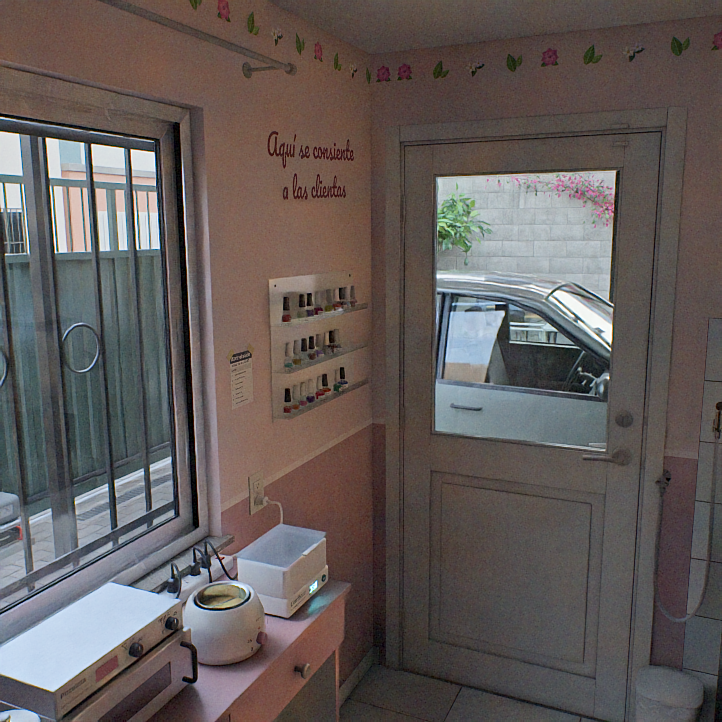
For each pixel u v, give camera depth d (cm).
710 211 224.8
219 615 146.2
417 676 293.9
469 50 246.8
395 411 278.7
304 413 234.5
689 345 233.4
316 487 245.7
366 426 280.3
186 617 149.3
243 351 200.1
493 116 247.1
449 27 227.3
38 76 138.3
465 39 241.8
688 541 243.3
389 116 262.1
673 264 230.3
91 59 144.6
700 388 234.2
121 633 128.0
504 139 246.6
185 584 174.9
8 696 116.6
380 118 263.6
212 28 178.6
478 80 247.2
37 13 132.5
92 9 144.0
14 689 115.7
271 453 217.6
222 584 157.8
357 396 270.9
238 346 198.0
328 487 254.0
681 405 237.3
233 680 142.7
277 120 208.2
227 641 145.8
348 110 248.4
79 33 141.5
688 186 226.2
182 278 185.4
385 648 299.4
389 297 272.1
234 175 191.0
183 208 181.8
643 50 225.2
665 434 239.9
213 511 196.6
